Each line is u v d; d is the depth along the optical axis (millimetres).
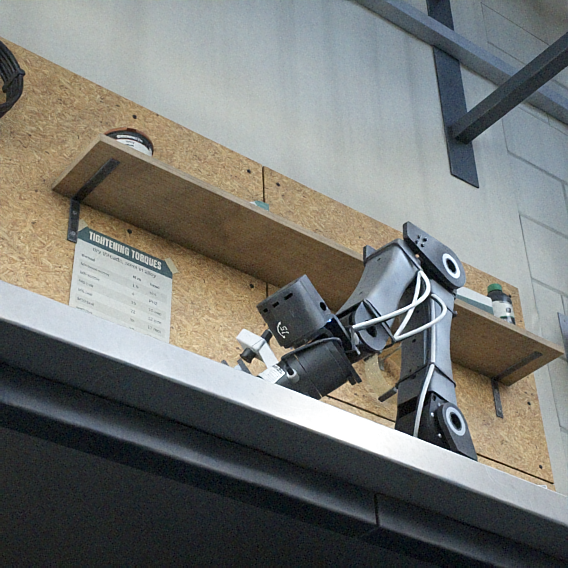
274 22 3252
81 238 2398
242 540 1438
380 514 1339
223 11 3135
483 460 2817
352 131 3224
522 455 2915
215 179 2733
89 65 2722
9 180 2362
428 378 1599
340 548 1462
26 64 2548
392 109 3396
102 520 1388
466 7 3960
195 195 2438
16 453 1267
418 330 1592
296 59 3230
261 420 1233
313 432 1255
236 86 3013
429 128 3464
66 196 2430
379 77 3436
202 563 1482
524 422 2985
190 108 2863
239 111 2971
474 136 3500
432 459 1344
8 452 1265
